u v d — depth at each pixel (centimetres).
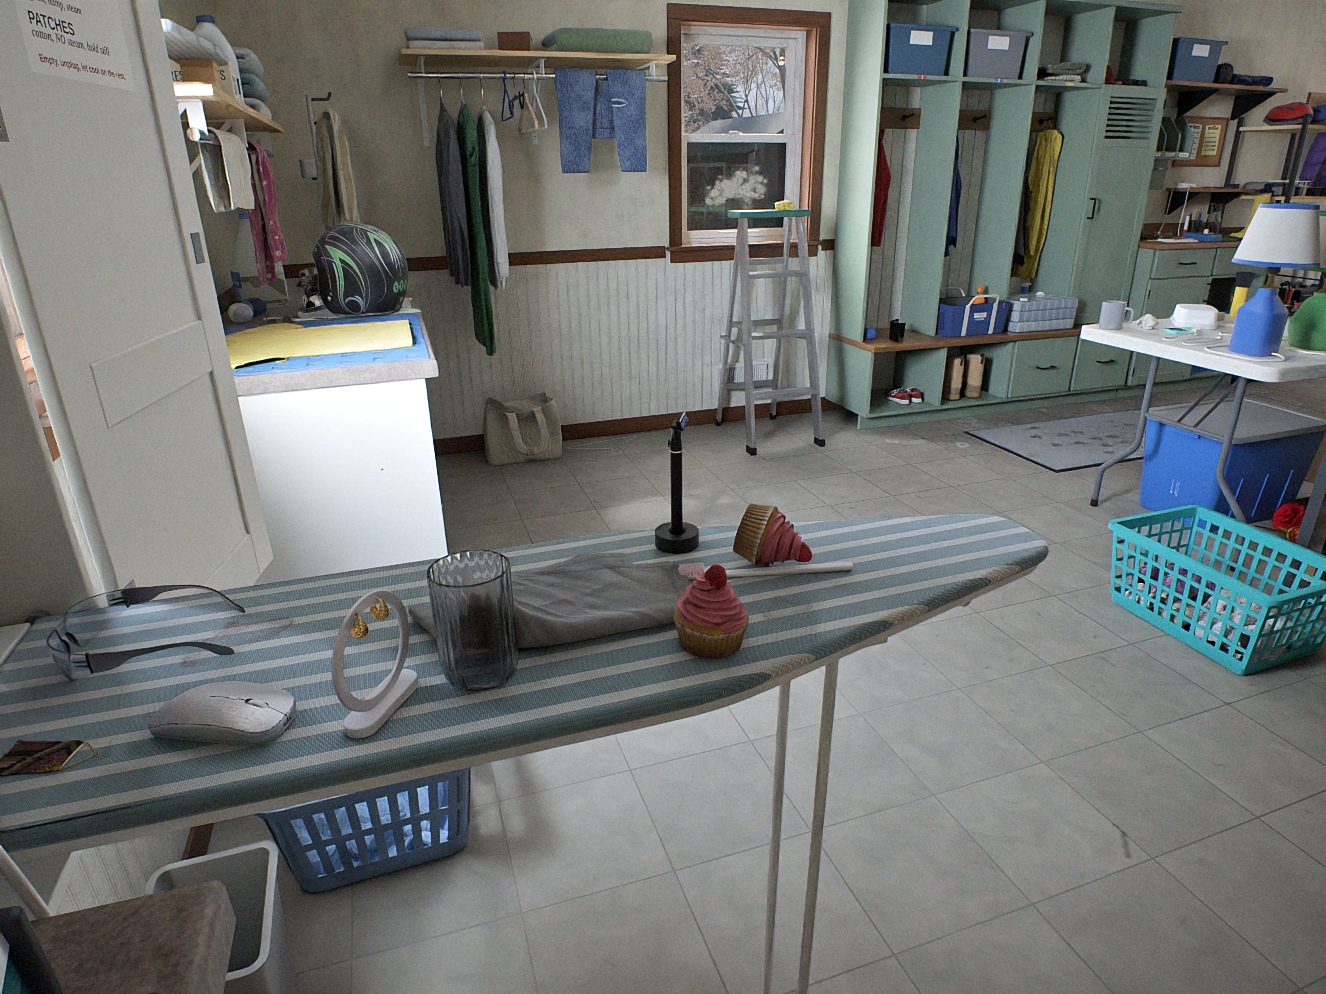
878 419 419.5
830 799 170.9
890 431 414.5
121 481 82.6
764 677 66.1
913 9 383.8
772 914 108.9
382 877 153.0
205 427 103.7
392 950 138.0
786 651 68.4
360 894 149.2
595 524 309.3
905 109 398.3
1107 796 169.4
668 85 360.9
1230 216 499.5
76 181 77.6
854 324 408.4
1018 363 428.2
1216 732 187.7
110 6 84.4
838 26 377.2
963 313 410.8
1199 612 227.2
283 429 170.1
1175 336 268.0
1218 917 140.1
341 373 169.5
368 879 152.5
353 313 232.6
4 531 73.8
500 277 322.2
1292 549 222.0
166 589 74.4
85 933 41.1
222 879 122.9
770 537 79.5
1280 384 497.3
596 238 377.2
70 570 77.0
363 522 183.1
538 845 160.3
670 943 138.9
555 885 151.0
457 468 371.8
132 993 38.0
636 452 389.1
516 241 366.0
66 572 76.9
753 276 368.6
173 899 43.3
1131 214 430.7
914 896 147.0
